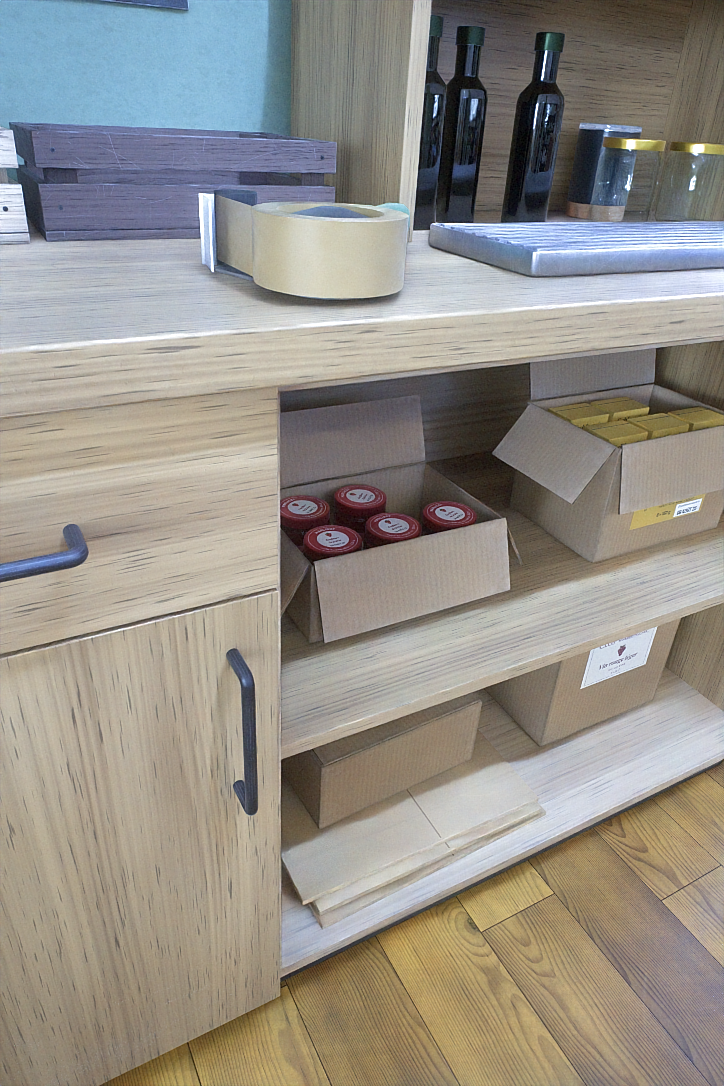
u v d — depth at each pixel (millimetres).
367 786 1022
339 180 847
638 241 718
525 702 1231
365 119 773
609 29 1054
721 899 1126
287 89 925
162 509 494
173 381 436
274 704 633
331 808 1001
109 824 607
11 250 621
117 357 414
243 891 738
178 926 715
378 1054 914
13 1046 682
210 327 440
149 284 534
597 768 1189
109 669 535
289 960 893
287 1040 922
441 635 879
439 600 882
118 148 657
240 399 484
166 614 541
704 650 1335
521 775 1168
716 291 636
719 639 1301
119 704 554
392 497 1052
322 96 842
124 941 687
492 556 909
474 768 1123
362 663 827
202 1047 909
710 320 639
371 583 834
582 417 1051
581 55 1052
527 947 1044
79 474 456
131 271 570
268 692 623
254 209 497
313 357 473
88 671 527
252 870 729
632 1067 915
